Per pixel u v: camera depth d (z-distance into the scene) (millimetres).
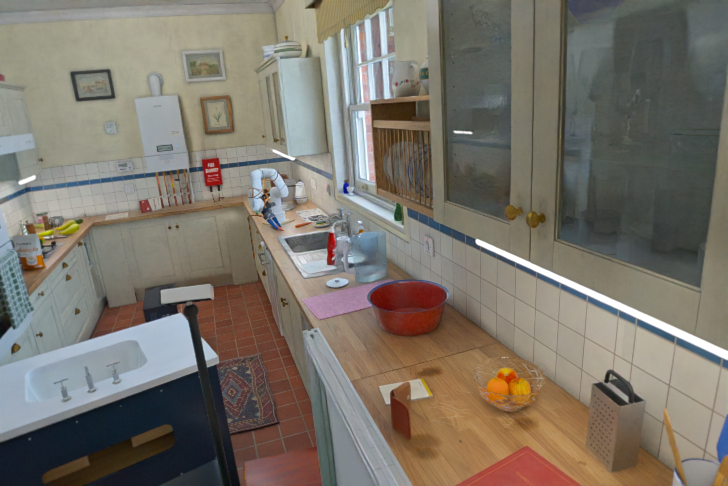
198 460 1914
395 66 1856
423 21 1926
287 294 2952
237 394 3109
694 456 1031
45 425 1543
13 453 1506
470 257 1863
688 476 936
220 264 5003
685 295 668
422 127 1609
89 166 4660
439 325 1920
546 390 1445
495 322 1762
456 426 1320
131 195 4857
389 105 2057
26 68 4283
